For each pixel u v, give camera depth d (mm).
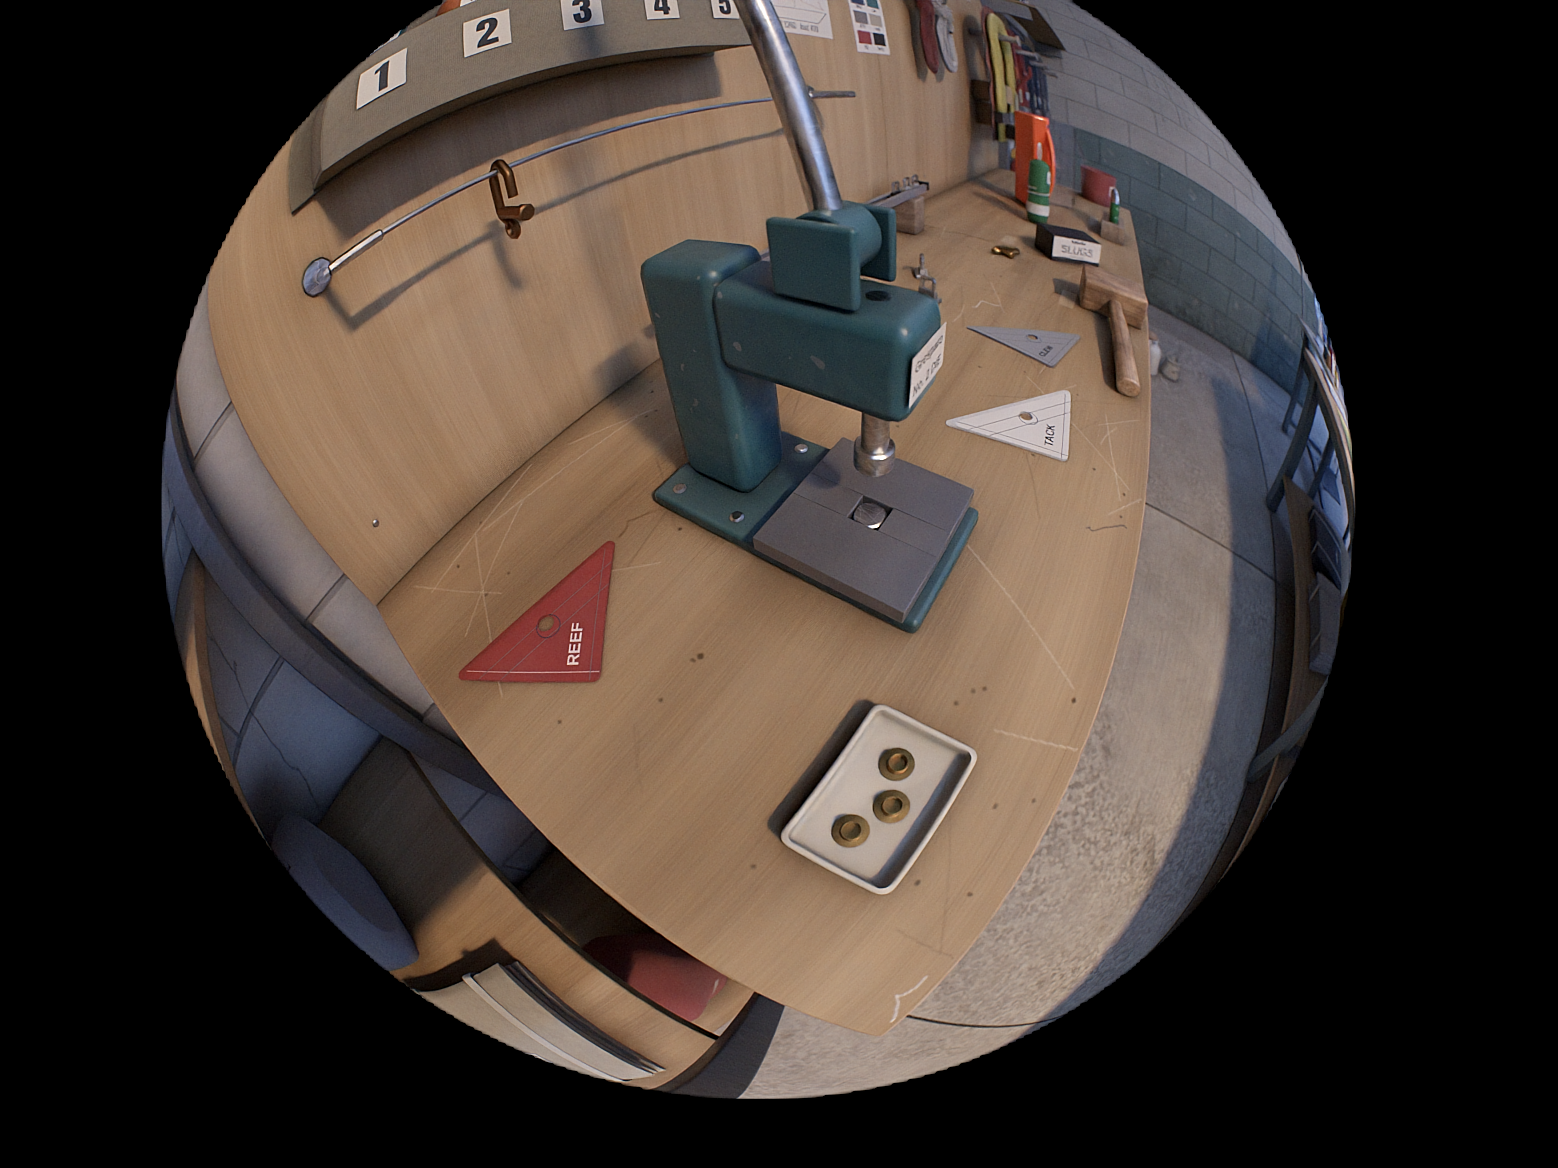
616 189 446
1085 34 1124
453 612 389
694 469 448
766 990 182
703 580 389
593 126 380
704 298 292
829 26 521
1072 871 738
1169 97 1035
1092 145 1951
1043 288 685
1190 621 1090
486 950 269
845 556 353
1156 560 1259
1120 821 783
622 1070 139
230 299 153
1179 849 630
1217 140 917
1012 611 338
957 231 876
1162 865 624
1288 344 1556
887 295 252
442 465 423
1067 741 264
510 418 471
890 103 758
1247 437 1555
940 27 675
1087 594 335
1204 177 1397
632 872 244
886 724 294
